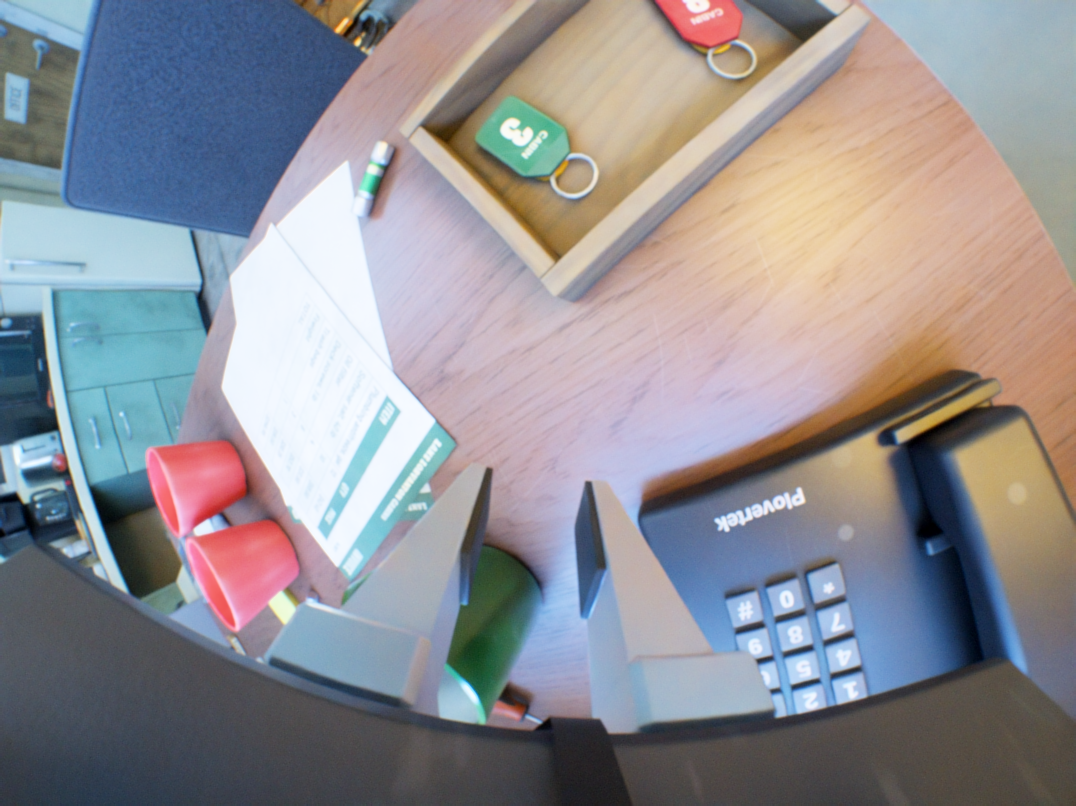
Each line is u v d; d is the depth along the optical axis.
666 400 0.174
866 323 0.132
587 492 0.089
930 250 0.112
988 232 0.097
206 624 0.638
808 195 0.132
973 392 0.093
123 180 0.315
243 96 0.369
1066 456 0.090
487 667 0.146
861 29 0.083
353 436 0.258
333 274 0.245
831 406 0.144
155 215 0.392
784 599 0.127
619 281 0.174
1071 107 0.129
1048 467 0.063
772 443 0.157
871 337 0.131
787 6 0.099
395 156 0.211
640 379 0.178
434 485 0.237
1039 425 0.096
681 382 0.170
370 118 0.214
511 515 0.218
